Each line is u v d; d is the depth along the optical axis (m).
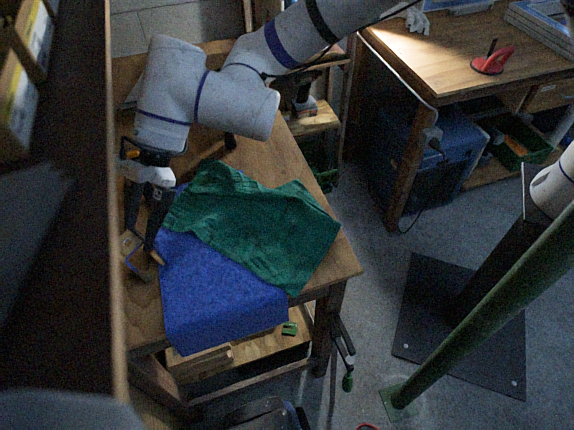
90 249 0.303
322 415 1.377
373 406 1.395
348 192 2.087
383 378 1.459
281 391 1.431
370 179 2.060
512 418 1.363
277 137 1.089
